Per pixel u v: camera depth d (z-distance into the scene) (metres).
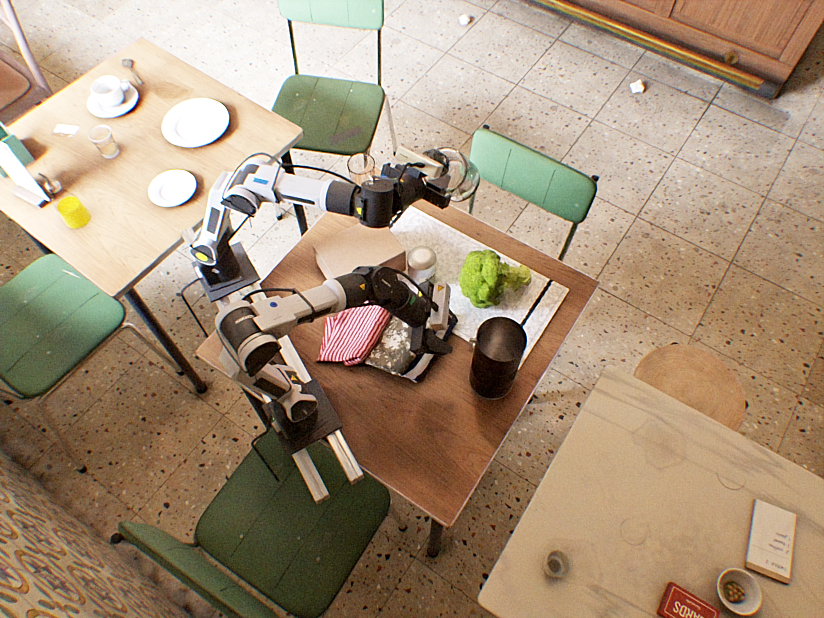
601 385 1.415
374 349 1.422
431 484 1.301
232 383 2.220
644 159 2.738
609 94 2.941
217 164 1.744
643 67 3.033
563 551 1.240
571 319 1.494
